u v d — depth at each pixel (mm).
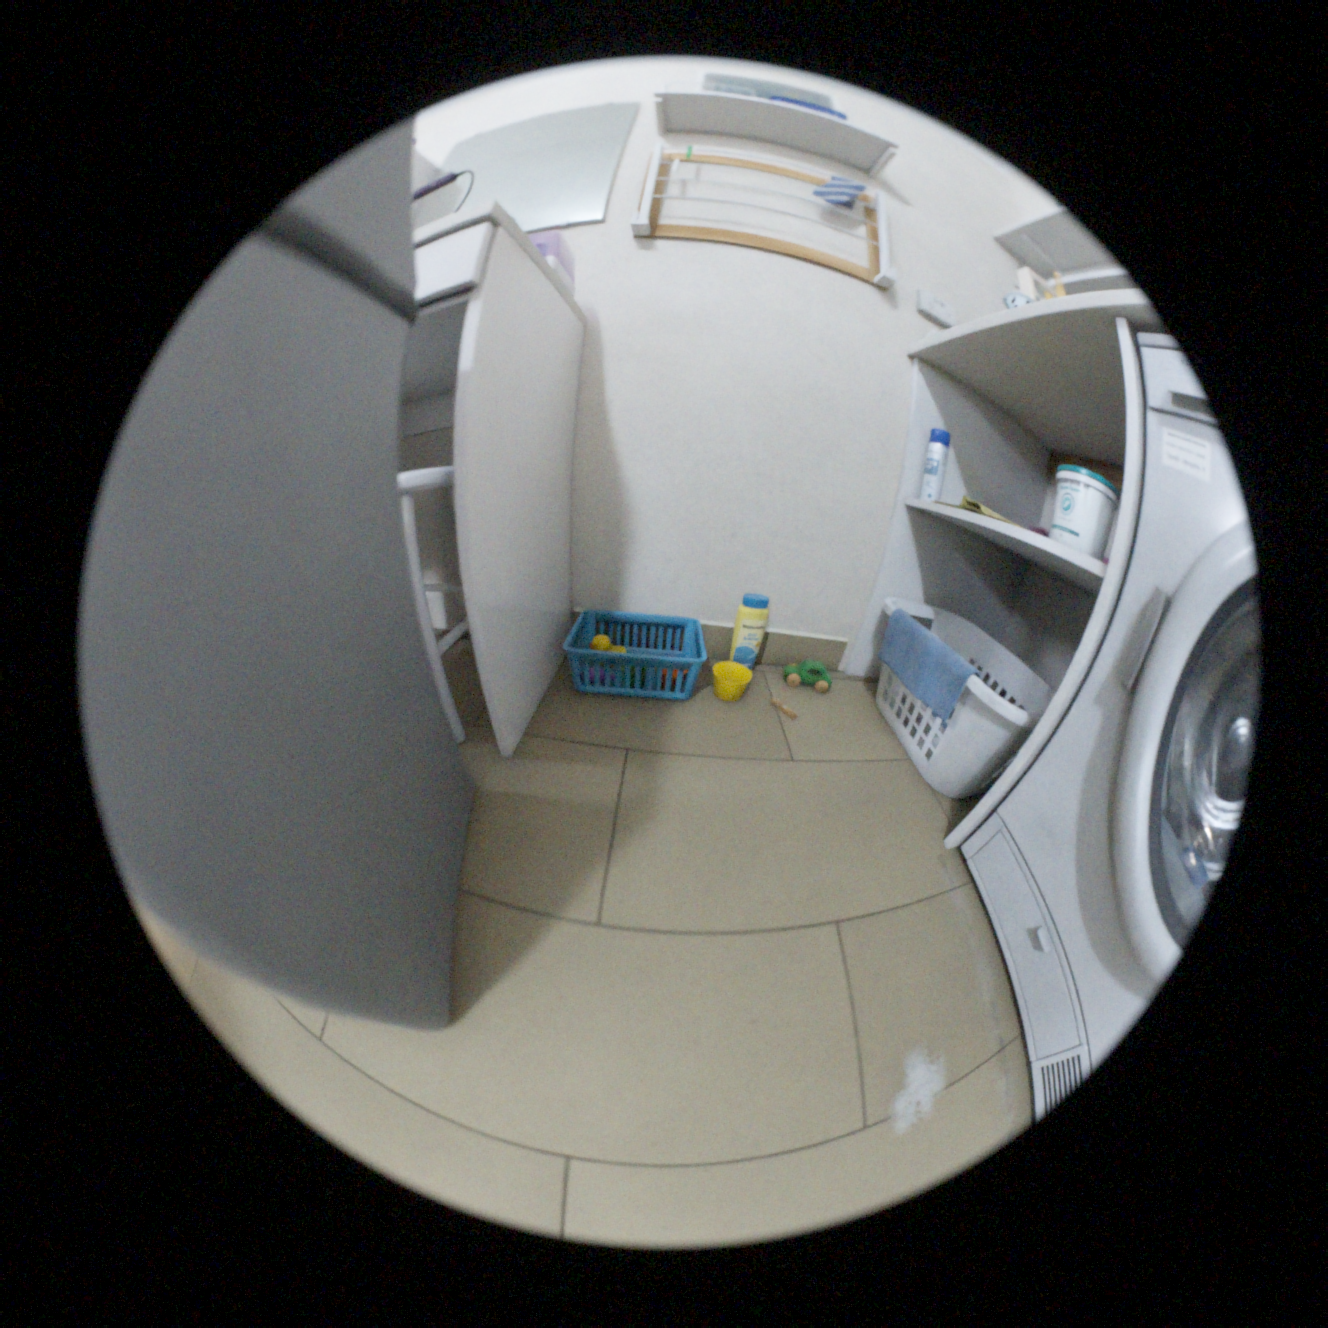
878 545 699
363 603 191
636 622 800
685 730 622
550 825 415
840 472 625
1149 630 89
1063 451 383
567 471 617
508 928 275
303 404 77
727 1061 163
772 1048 173
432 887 235
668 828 437
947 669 440
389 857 181
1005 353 231
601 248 366
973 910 269
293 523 103
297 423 79
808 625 816
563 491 619
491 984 209
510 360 296
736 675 752
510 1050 146
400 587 250
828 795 501
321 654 142
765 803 486
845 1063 137
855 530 688
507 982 217
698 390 560
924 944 250
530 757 519
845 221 257
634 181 234
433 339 256
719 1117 100
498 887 319
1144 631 96
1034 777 257
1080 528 200
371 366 124
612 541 732
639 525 713
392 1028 111
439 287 157
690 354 518
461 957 226
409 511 383
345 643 169
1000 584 686
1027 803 256
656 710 665
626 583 782
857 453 597
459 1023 154
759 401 563
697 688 744
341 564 158
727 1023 205
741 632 740
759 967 265
